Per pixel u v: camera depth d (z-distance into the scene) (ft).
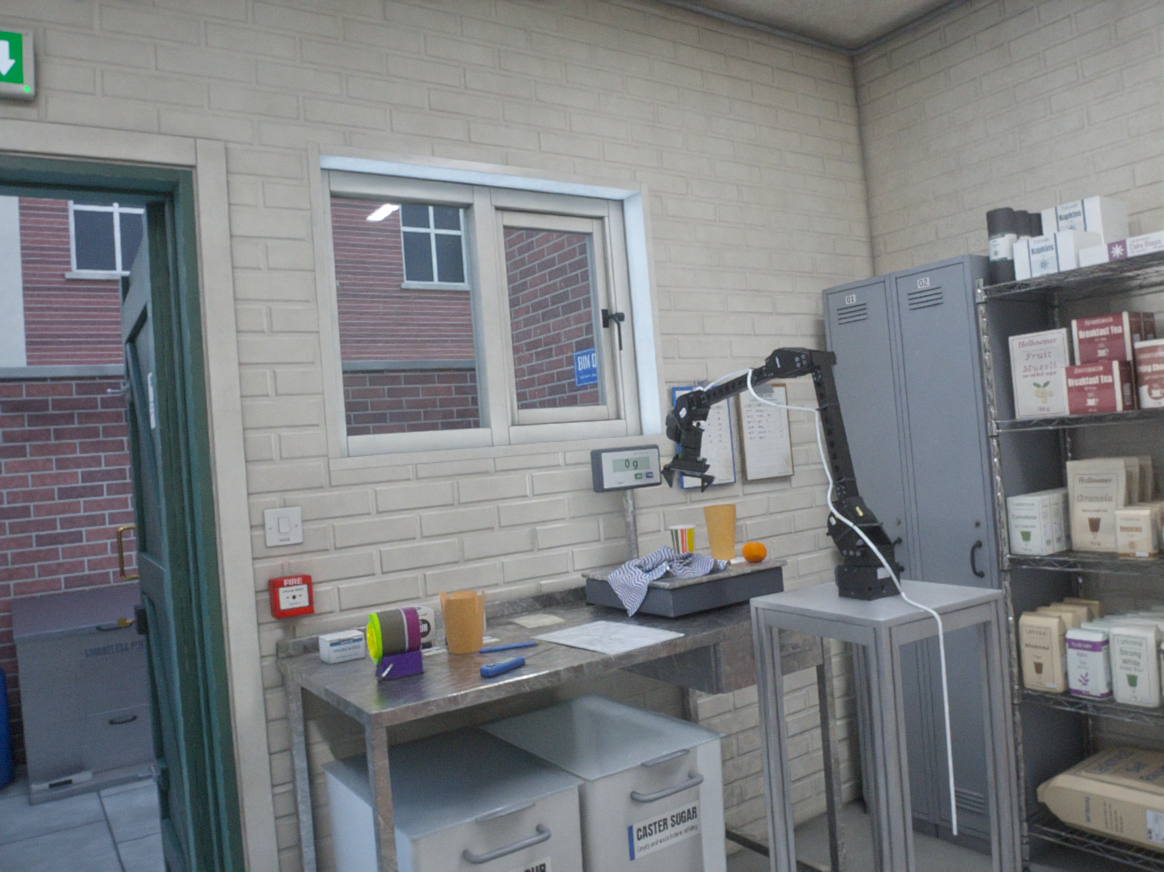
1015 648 8.098
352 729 6.921
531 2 8.320
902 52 10.383
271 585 6.553
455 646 6.296
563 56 8.488
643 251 8.932
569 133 8.468
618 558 8.463
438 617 7.330
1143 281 8.319
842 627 5.533
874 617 5.329
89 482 14.552
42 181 6.144
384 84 7.428
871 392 9.388
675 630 6.507
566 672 5.680
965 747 8.648
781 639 6.911
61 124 6.036
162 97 6.425
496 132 8.014
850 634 5.475
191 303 6.446
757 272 9.766
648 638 6.288
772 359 6.603
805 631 5.833
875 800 6.732
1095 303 8.713
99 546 14.572
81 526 14.440
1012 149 9.335
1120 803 7.397
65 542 14.291
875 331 9.301
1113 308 8.570
